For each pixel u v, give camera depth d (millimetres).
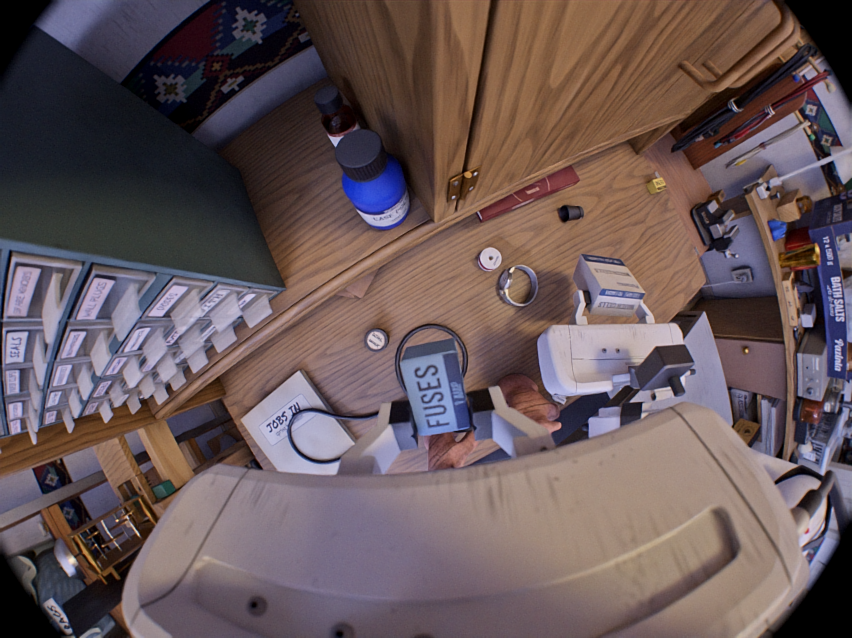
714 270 857
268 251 245
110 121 69
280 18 155
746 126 148
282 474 73
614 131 199
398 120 139
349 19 84
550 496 52
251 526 53
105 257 67
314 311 436
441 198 186
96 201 63
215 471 72
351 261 244
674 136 398
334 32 115
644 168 395
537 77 86
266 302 246
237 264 180
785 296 315
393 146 196
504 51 66
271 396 427
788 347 322
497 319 416
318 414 420
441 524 52
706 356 373
